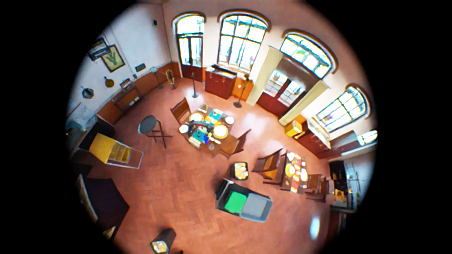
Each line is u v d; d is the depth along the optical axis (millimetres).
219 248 843
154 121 1337
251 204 876
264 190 1691
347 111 919
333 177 1768
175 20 1188
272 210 1407
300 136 2471
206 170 1805
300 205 1423
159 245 464
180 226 1031
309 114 1962
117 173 1172
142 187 1262
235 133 2398
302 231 922
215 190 1604
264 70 1842
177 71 3349
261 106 3241
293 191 1064
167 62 2730
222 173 1821
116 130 1728
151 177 1450
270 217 1306
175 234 874
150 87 2761
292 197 1579
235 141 1762
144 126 1248
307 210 1298
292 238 859
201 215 1262
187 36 1750
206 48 1980
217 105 2850
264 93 2697
